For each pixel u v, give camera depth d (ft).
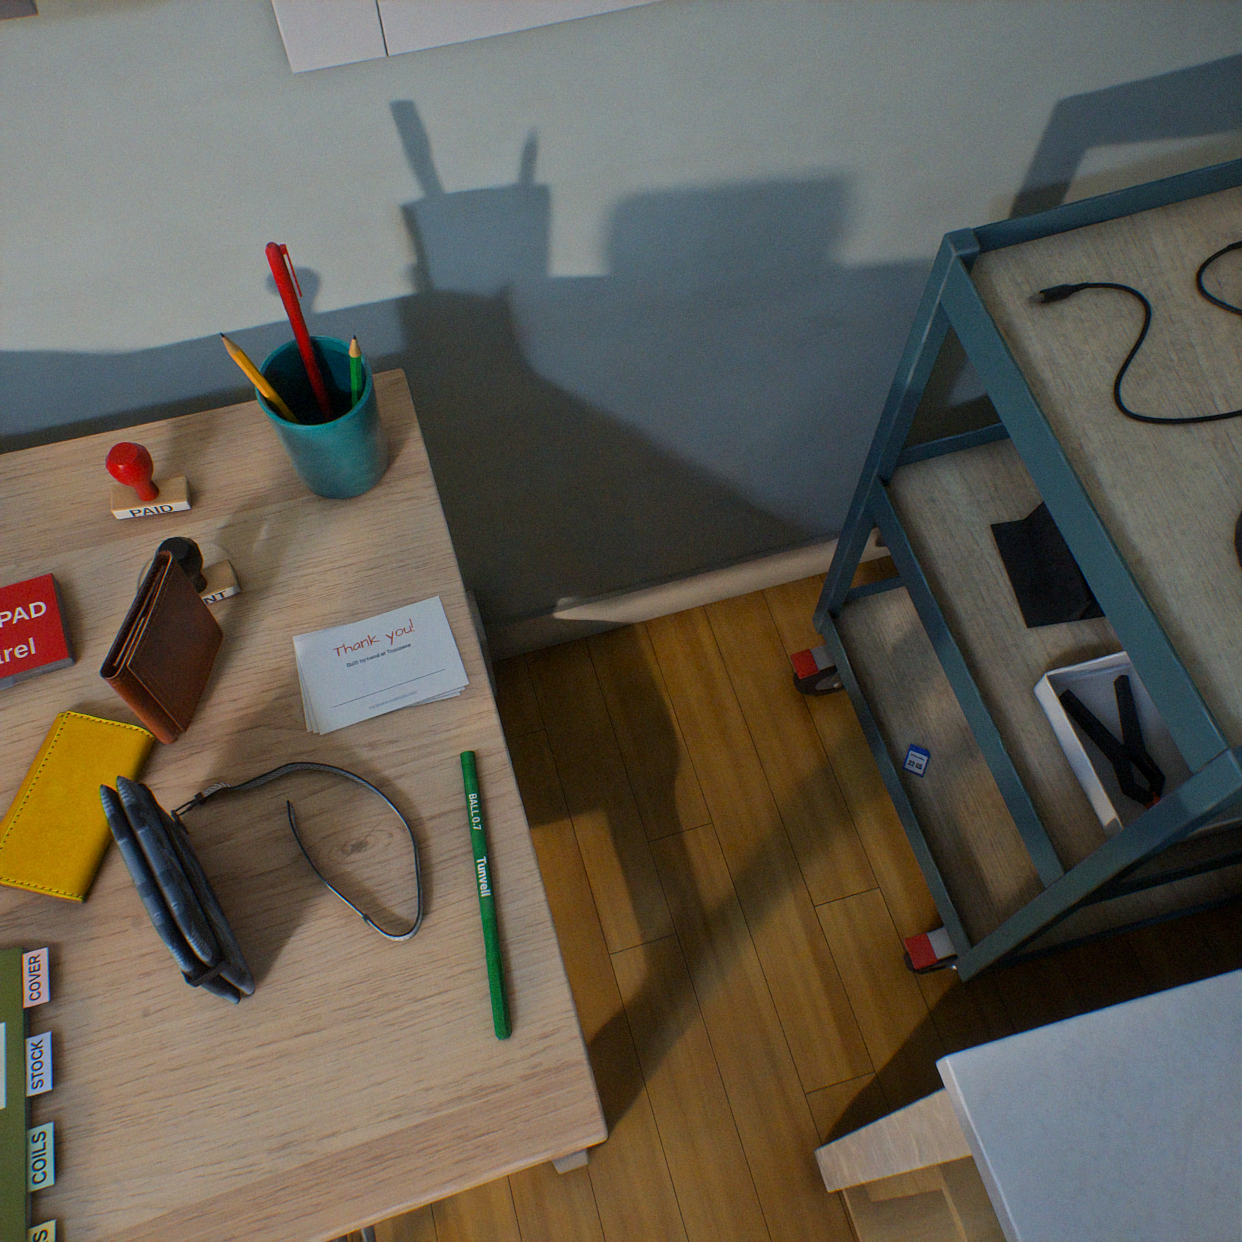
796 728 5.302
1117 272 3.197
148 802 2.320
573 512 4.572
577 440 4.168
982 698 3.648
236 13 2.537
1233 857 3.465
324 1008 2.462
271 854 2.593
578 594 5.167
